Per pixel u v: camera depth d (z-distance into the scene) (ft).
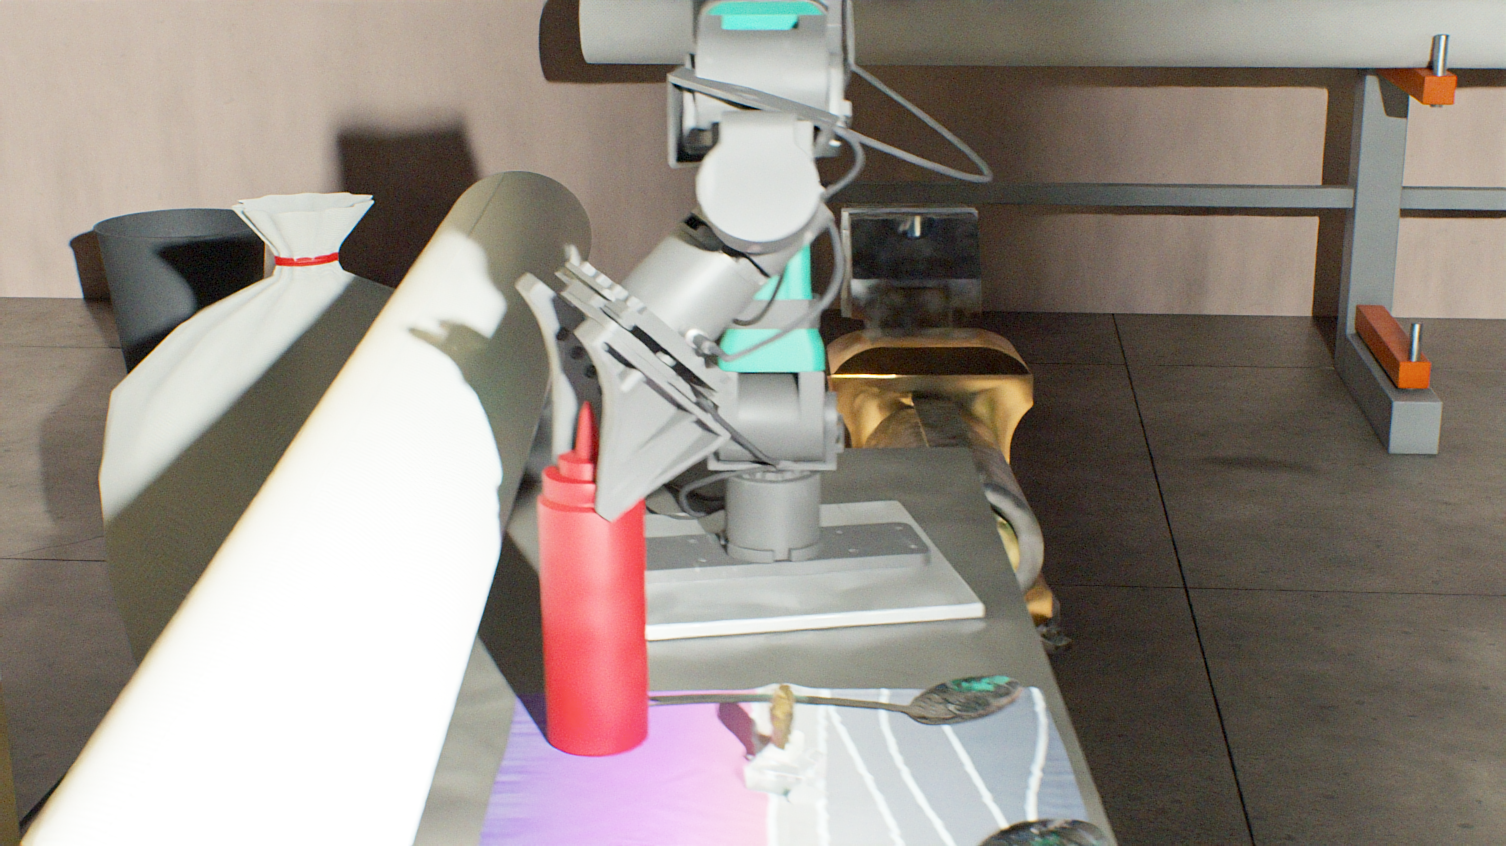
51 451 12.432
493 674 4.362
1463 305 15.446
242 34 15.582
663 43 12.256
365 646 3.234
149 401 8.256
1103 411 13.152
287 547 3.526
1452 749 8.460
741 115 3.534
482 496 4.180
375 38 15.511
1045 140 15.335
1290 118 15.146
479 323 5.119
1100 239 15.518
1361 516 11.209
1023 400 8.839
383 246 15.978
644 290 3.733
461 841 3.662
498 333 5.128
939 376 8.816
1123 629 9.698
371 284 8.660
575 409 3.921
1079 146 15.328
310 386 8.165
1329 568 10.455
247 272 13.345
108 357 14.537
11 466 12.154
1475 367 14.131
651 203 15.711
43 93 15.838
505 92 15.552
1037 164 15.392
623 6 12.206
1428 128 15.089
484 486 4.229
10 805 5.964
